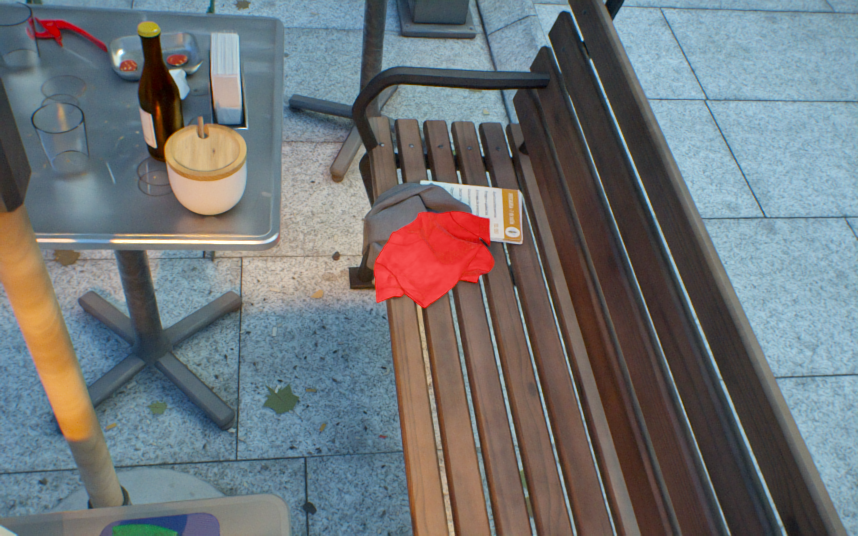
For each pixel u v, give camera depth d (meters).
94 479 1.282
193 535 0.961
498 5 3.036
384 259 1.633
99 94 1.439
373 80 1.729
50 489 1.744
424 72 1.724
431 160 1.864
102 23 1.568
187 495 1.703
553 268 1.698
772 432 1.057
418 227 1.684
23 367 1.923
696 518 1.162
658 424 1.268
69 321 2.017
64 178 1.303
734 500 1.101
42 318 0.994
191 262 2.177
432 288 1.602
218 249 1.267
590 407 1.491
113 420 1.861
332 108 2.549
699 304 1.221
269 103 1.475
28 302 0.966
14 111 1.387
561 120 1.696
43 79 1.447
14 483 1.744
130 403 1.893
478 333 1.560
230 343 2.027
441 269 1.618
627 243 1.414
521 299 1.649
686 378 1.224
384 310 2.145
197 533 0.963
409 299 1.588
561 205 1.645
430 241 1.664
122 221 1.259
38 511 1.711
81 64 1.485
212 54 1.377
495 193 1.804
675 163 1.355
